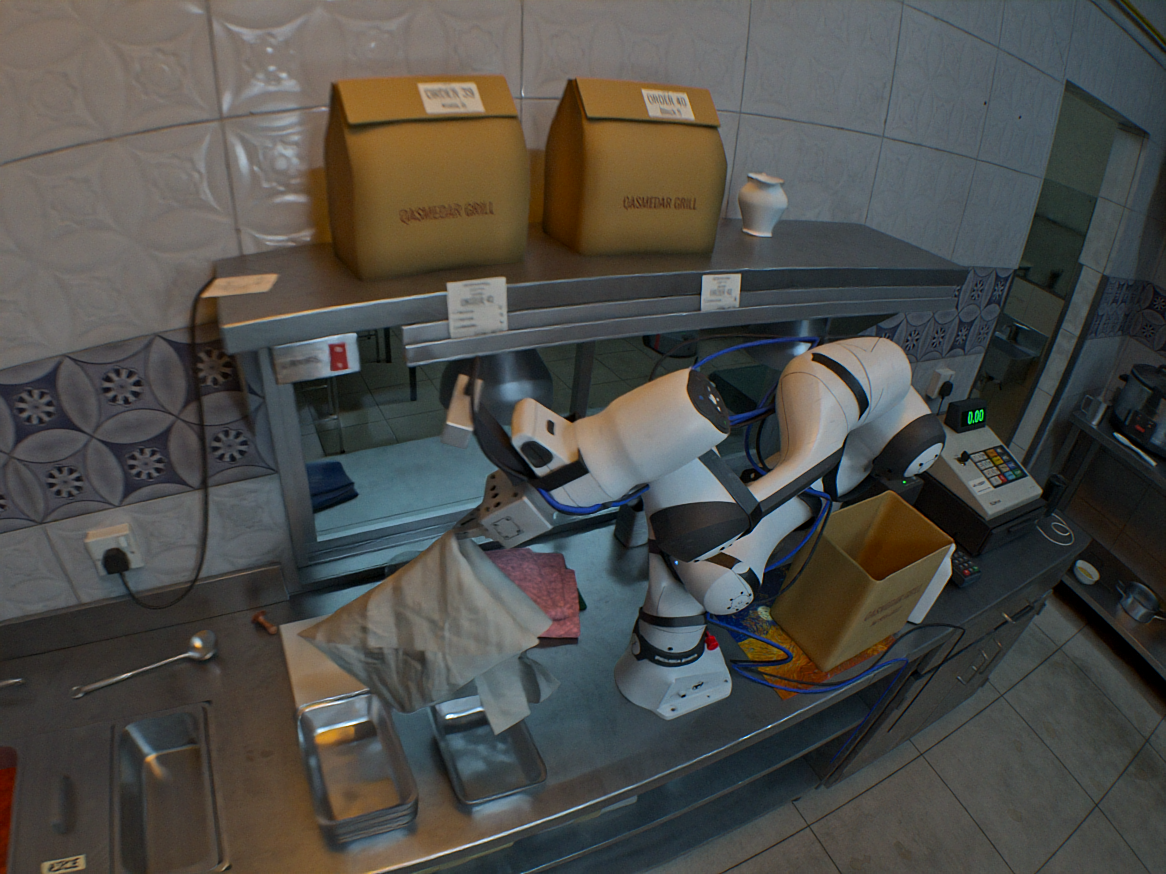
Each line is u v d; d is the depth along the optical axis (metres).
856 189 1.091
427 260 0.740
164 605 1.177
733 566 0.784
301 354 0.698
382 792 0.894
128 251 0.830
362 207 0.677
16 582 1.099
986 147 1.097
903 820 1.595
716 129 0.746
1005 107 1.033
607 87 0.709
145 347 0.924
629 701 1.066
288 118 0.784
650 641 0.989
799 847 1.598
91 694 1.114
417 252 0.730
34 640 1.168
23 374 0.883
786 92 0.926
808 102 0.946
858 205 1.118
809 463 0.615
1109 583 1.987
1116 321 1.808
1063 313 1.840
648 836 1.541
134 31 0.652
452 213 0.710
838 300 0.862
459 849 0.878
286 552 1.250
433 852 0.875
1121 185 1.403
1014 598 1.238
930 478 1.378
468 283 0.698
